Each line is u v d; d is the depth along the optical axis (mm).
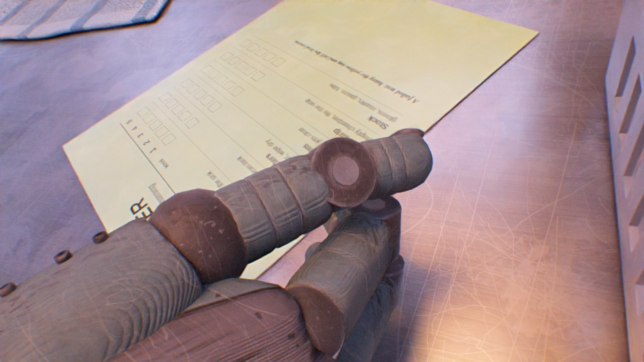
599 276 161
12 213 281
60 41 450
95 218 257
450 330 163
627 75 181
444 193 203
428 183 209
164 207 80
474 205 195
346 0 344
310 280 86
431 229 193
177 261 73
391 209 112
